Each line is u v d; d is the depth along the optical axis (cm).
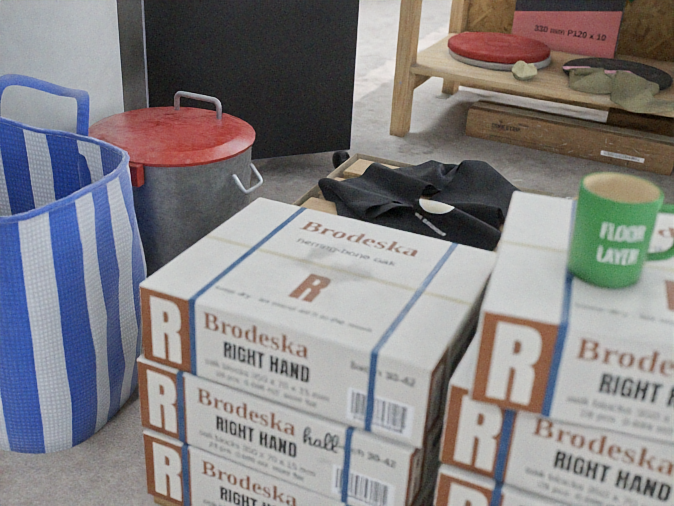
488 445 89.0
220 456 107.8
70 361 122.6
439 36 386.7
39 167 138.2
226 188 144.7
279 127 219.8
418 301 101.8
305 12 208.7
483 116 262.5
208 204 143.4
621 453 82.9
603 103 234.8
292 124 220.9
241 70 208.6
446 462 92.2
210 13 199.3
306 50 213.3
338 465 99.5
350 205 136.8
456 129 272.8
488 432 88.3
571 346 78.9
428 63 258.3
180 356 104.0
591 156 253.1
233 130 149.3
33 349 118.7
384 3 446.9
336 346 93.4
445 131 270.5
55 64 151.6
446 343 94.1
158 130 145.8
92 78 156.5
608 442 83.0
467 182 146.5
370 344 93.0
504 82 244.1
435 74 251.4
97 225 120.2
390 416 94.3
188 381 104.6
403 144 257.8
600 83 242.4
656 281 86.4
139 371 107.7
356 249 113.0
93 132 146.2
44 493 121.5
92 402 128.2
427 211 130.0
